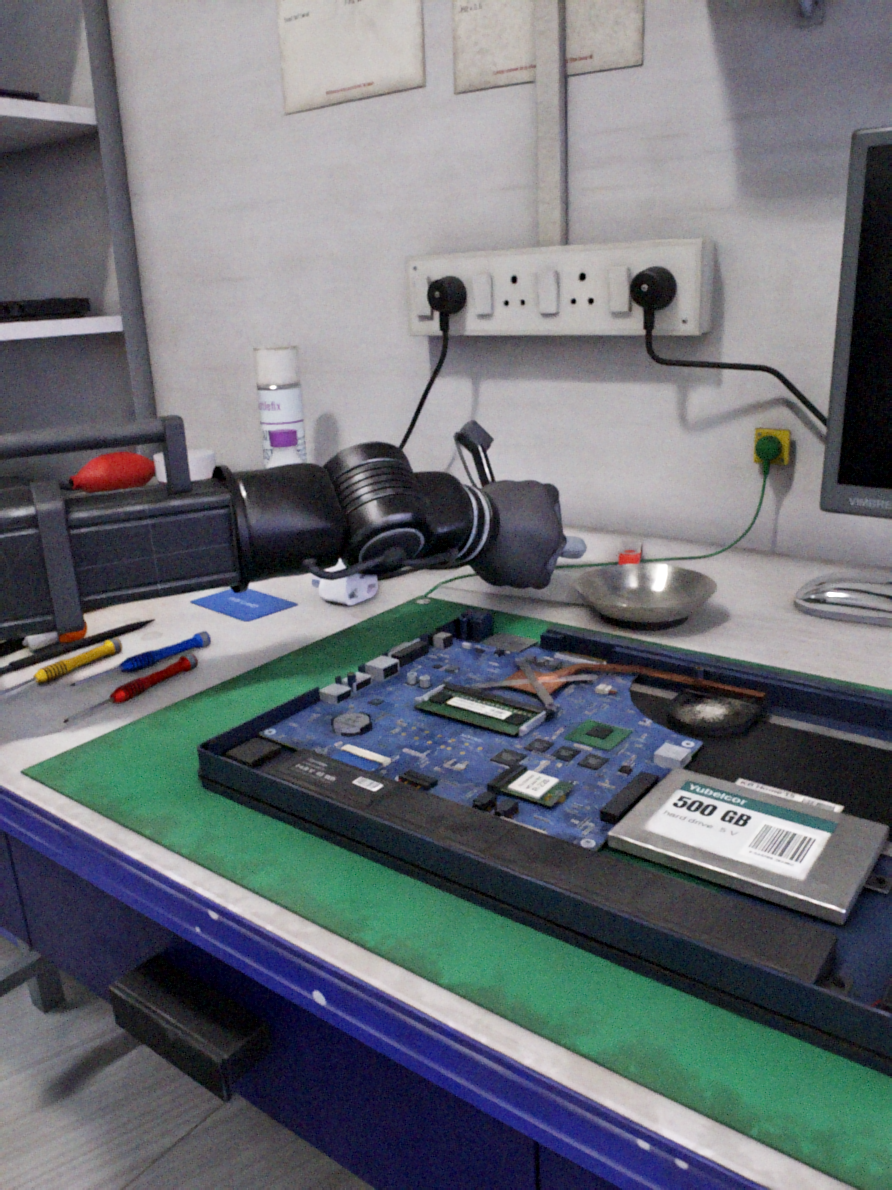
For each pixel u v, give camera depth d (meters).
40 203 1.420
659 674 0.563
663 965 0.338
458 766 0.474
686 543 0.915
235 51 1.105
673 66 0.811
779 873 0.370
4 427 1.662
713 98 0.799
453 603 0.763
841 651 0.639
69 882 0.584
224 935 0.401
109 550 0.552
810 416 0.824
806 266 0.791
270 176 1.126
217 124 1.155
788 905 0.360
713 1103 0.289
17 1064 1.290
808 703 0.523
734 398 0.861
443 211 0.993
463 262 0.956
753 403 0.851
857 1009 0.295
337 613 0.757
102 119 1.238
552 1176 0.381
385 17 0.969
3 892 0.657
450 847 0.390
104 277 1.373
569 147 0.889
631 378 0.917
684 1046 0.312
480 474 0.759
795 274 0.799
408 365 1.078
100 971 0.593
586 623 0.712
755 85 0.775
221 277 1.224
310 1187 1.095
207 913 0.405
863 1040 0.297
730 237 0.823
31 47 1.334
